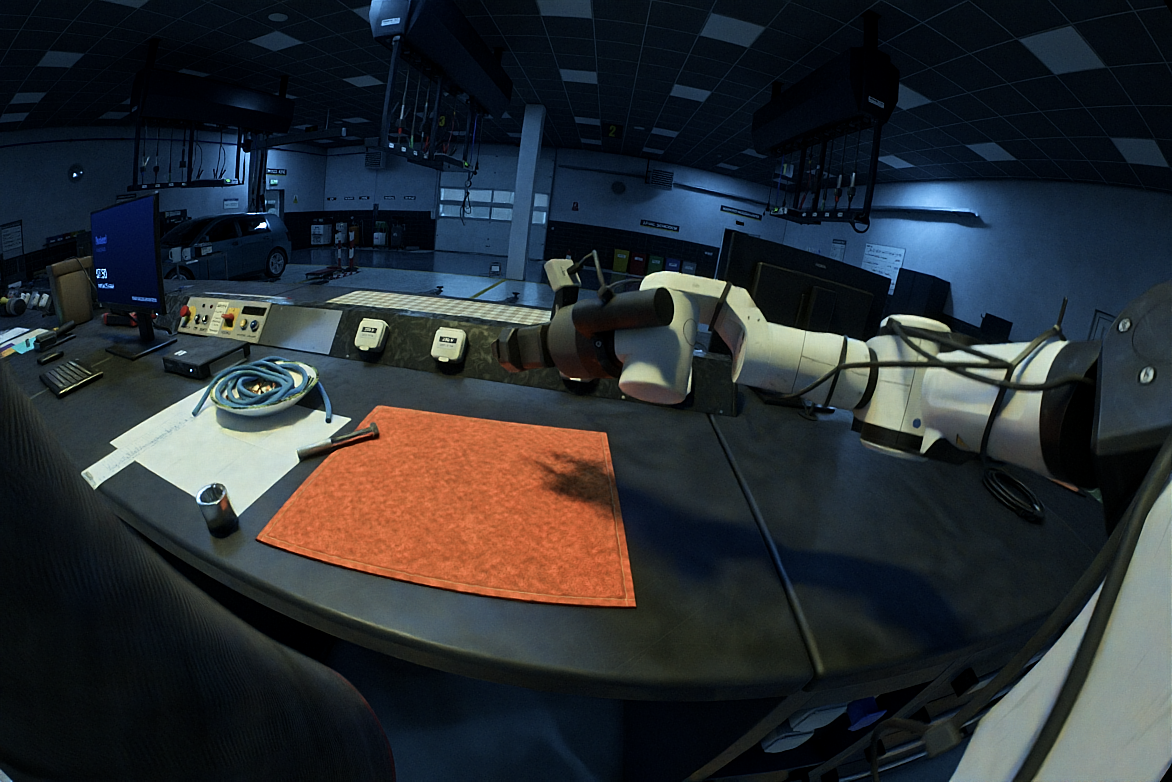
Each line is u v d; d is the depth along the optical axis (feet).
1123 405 0.196
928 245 17.794
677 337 1.176
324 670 0.307
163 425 1.642
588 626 1.190
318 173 38.677
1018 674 1.448
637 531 1.661
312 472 1.657
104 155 12.260
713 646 1.135
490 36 12.830
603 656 1.086
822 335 1.121
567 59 15.078
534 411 2.581
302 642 2.945
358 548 1.307
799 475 2.211
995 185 11.768
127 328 2.933
